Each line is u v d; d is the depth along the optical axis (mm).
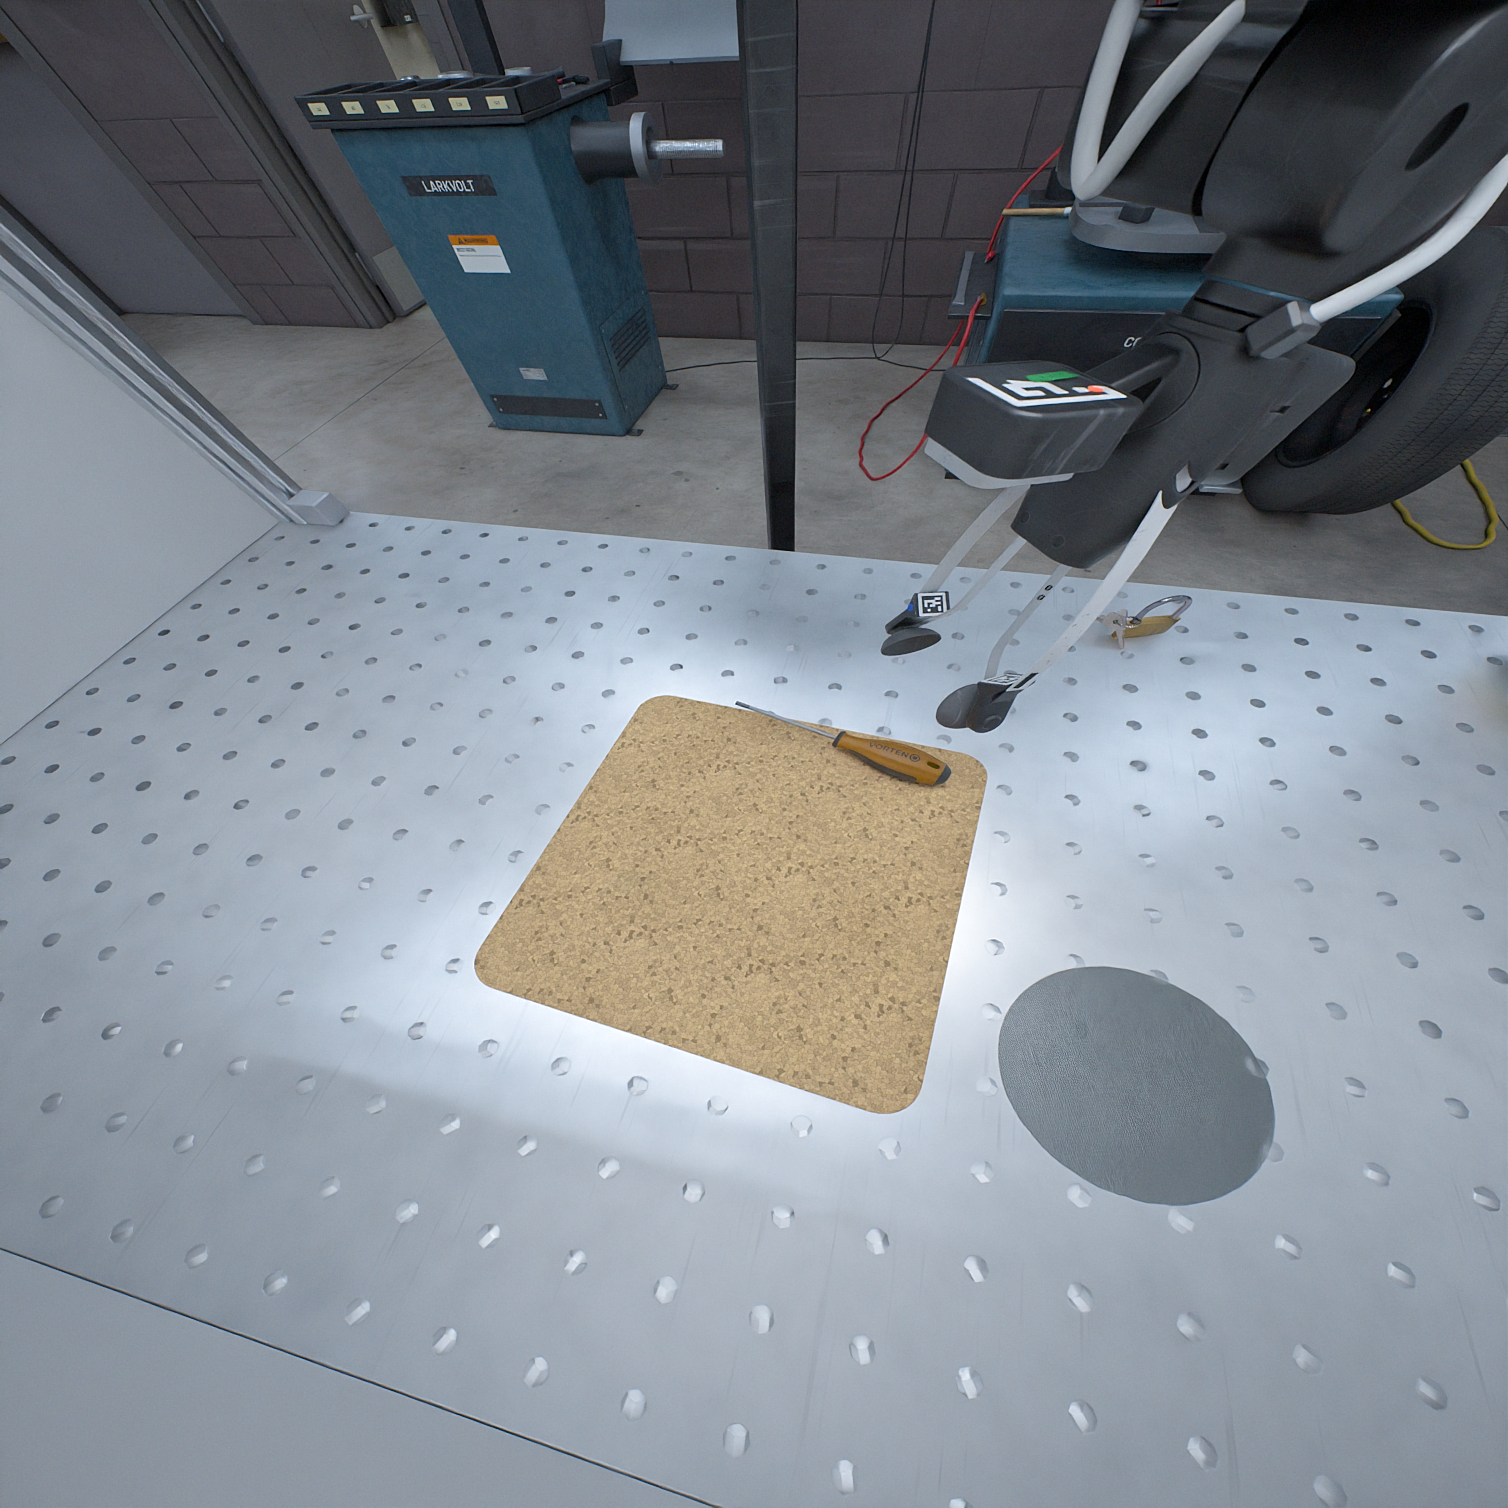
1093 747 453
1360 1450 244
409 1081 341
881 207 2006
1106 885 389
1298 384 181
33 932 406
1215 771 436
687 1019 350
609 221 1693
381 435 2192
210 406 565
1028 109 1719
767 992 357
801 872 401
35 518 495
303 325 2886
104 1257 301
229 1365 264
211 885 421
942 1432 253
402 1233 301
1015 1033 340
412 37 2802
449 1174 315
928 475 1861
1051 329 1354
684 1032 346
